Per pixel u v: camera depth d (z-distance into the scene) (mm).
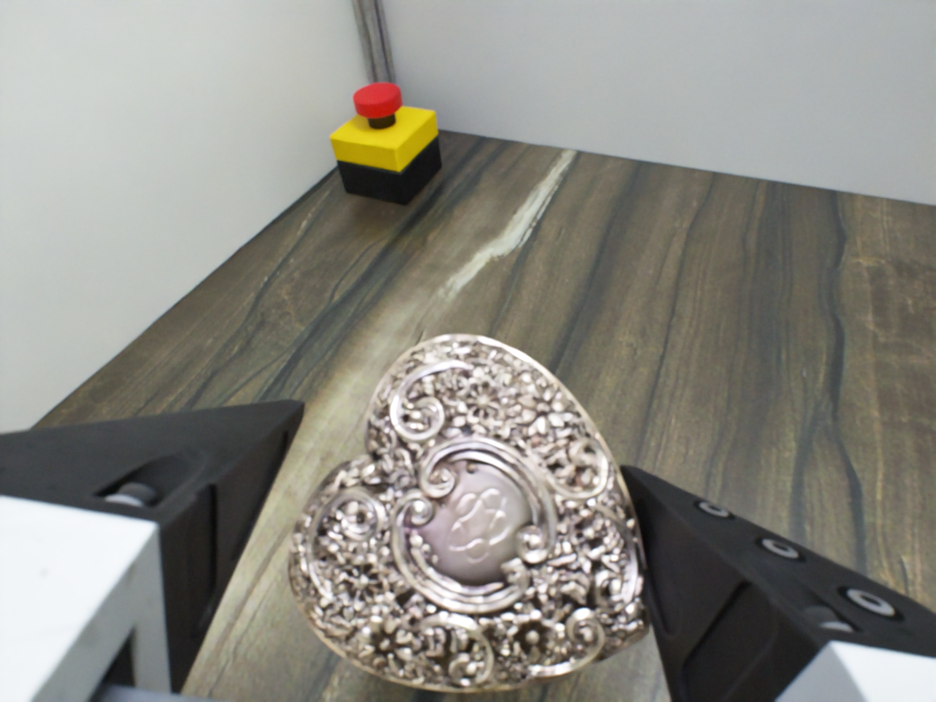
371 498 104
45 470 63
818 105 362
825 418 269
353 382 317
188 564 69
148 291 361
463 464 104
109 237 326
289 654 221
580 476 104
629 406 286
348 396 310
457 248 395
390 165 414
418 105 518
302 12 407
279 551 251
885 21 316
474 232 406
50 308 308
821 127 371
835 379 284
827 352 297
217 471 73
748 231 374
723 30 357
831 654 60
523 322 336
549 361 313
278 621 230
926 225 360
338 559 102
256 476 91
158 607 60
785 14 335
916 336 298
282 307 369
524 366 111
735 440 266
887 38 321
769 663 68
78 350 330
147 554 54
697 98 395
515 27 420
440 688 103
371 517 103
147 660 60
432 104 510
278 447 106
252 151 404
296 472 279
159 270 364
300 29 411
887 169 370
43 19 264
